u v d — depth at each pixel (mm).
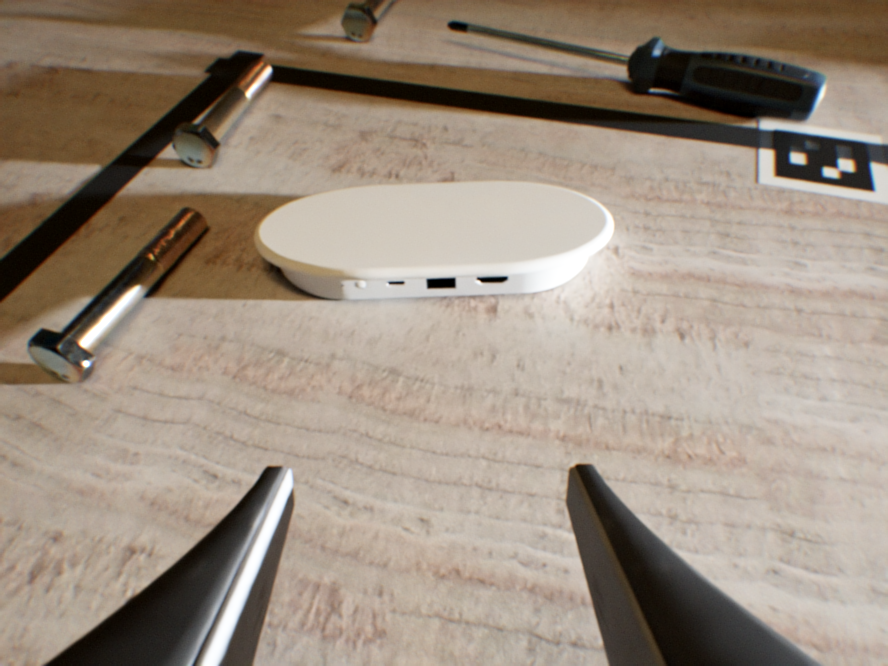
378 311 266
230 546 92
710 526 202
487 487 213
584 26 436
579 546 109
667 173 325
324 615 187
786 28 428
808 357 246
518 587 191
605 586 93
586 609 187
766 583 191
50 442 227
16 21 456
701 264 281
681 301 267
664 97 374
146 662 71
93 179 330
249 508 102
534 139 348
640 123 356
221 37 435
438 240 260
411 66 404
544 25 438
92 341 243
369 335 257
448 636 183
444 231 266
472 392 238
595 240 258
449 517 206
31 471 220
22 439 228
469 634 183
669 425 227
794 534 200
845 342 250
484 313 264
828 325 256
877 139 340
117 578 195
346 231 268
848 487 210
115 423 232
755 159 331
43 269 287
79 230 304
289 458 221
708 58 348
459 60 408
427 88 385
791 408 231
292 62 410
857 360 245
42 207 316
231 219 307
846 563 194
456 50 417
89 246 296
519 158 336
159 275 272
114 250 294
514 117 363
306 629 184
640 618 79
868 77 383
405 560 197
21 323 265
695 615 79
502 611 187
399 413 233
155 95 386
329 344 255
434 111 368
